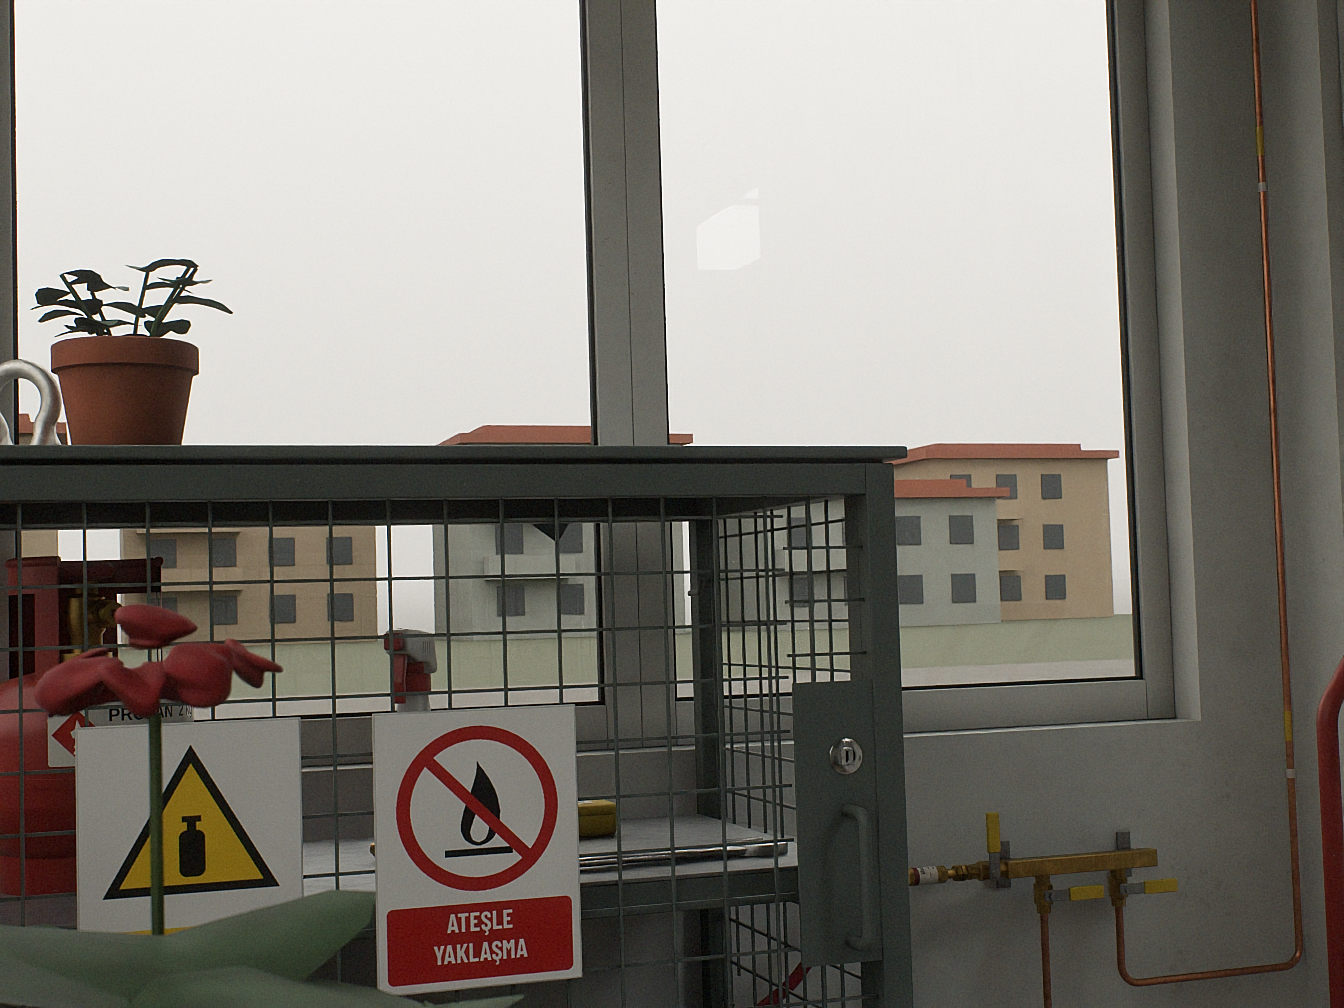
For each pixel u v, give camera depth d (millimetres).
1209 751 2397
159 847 317
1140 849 2305
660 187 2262
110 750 1442
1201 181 2448
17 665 1726
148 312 1836
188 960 290
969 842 2275
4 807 1633
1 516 1888
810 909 1626
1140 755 2363
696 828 1994
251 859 1472
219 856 1464
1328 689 2091
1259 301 2467
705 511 2104
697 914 2152
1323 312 2376
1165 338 2464
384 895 1505
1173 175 2441
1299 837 2434
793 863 1700
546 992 2087
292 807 1485
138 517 1933
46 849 1630
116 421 1690
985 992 2269
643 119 2252
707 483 1617
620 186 2237
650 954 2130
